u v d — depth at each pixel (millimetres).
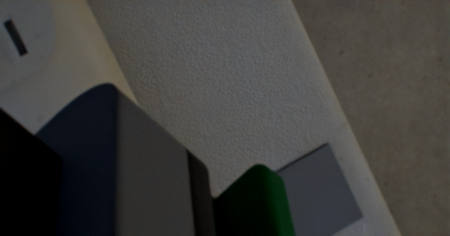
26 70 304
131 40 341
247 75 352
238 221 72
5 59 302
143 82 343
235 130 352
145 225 55
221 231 73
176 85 346
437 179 1198
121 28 340
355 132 1169
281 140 356
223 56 350
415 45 1182
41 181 60
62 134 67
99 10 338
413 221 1193
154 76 344
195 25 347
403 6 1176
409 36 1179
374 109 1174
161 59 344
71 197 59
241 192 74
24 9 303
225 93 350
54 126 69
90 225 55
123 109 63
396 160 1184
